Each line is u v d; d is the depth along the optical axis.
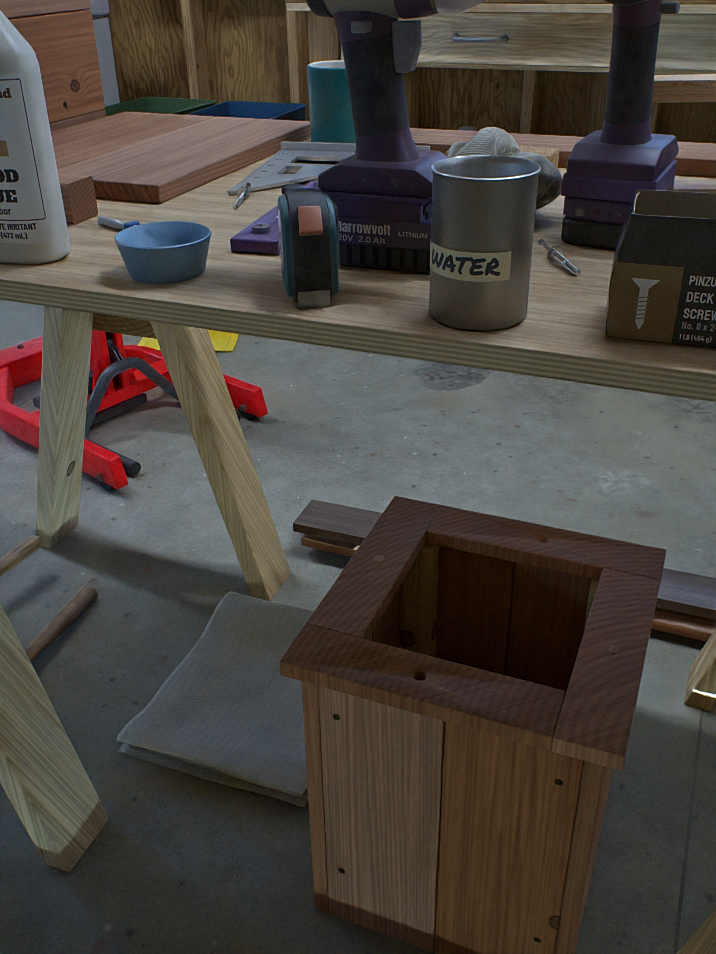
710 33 2.145
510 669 1.176
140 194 0.933
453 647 1.196
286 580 1.668
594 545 1.055
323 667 0.887
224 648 1.479
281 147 1.095
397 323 0.631
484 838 0.925
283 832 1.198
